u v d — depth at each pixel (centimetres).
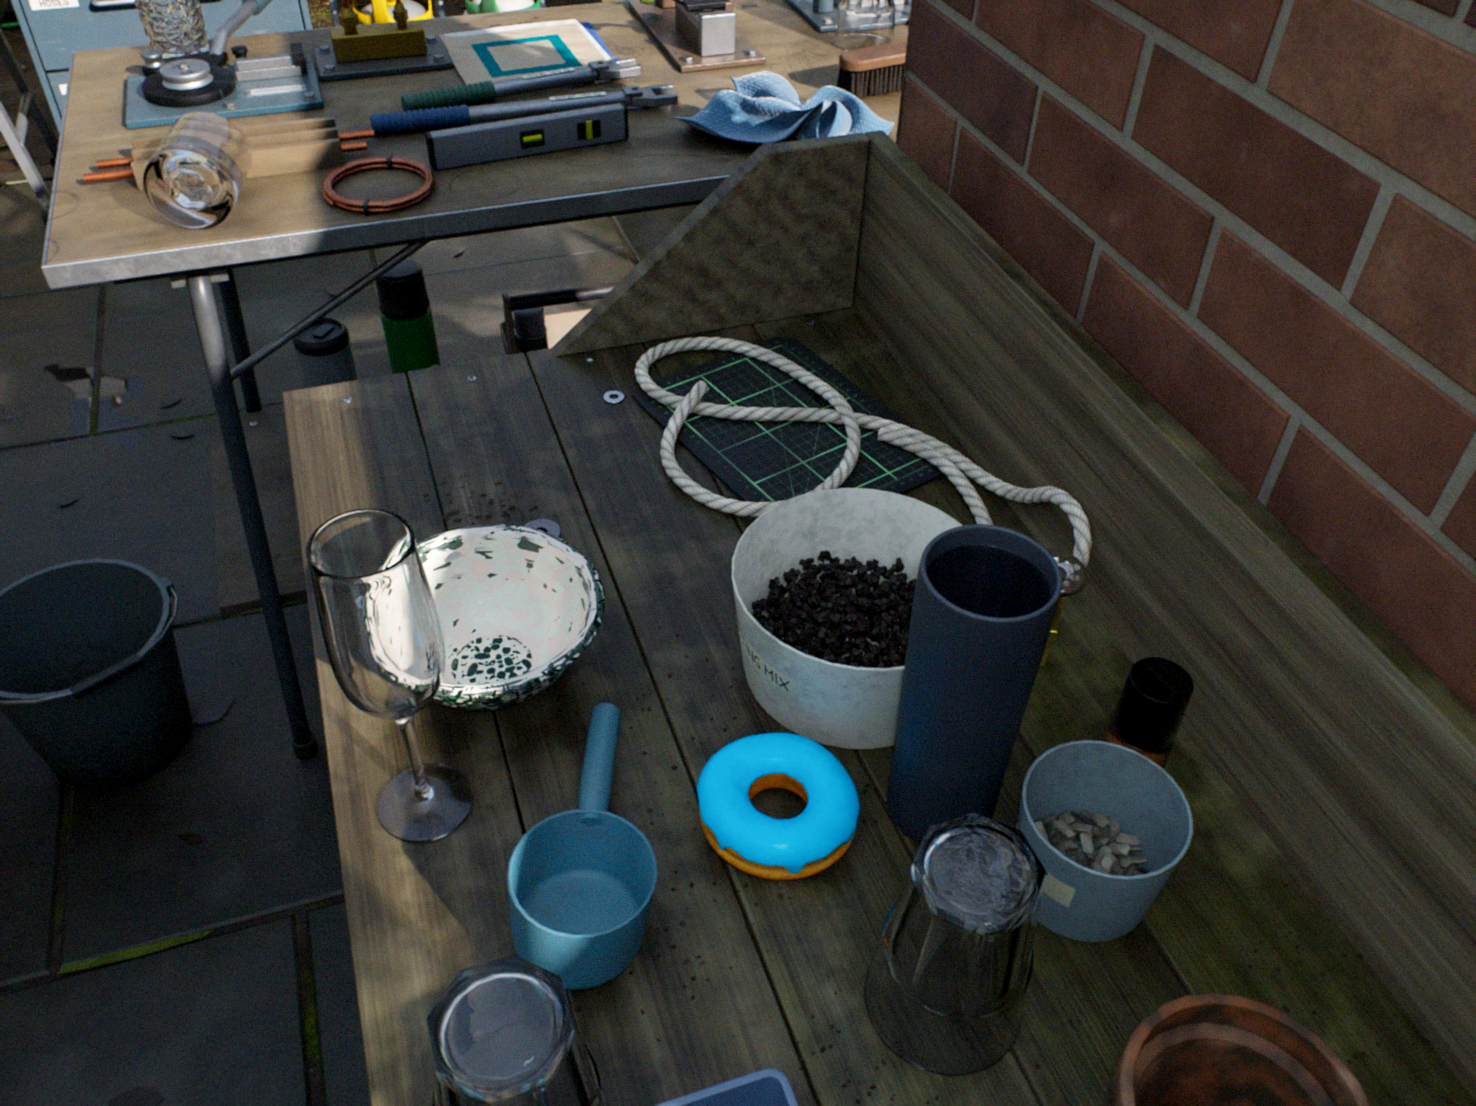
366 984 66.0
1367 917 67.6
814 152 106.3
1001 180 100.2
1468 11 57.5
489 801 75.0
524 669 82.8
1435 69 59.7
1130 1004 66.2
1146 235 83.7
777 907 70.0
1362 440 69.2
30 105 307.3
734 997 65.9
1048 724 80.6
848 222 112.2
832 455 100.8
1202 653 77.0
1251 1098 58.3
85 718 164.8
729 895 70.5
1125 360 89.0
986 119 100.4
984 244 93.7
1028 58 92.8
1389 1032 65.4
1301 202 70.1
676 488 97.7
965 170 105.4
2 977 156.7
